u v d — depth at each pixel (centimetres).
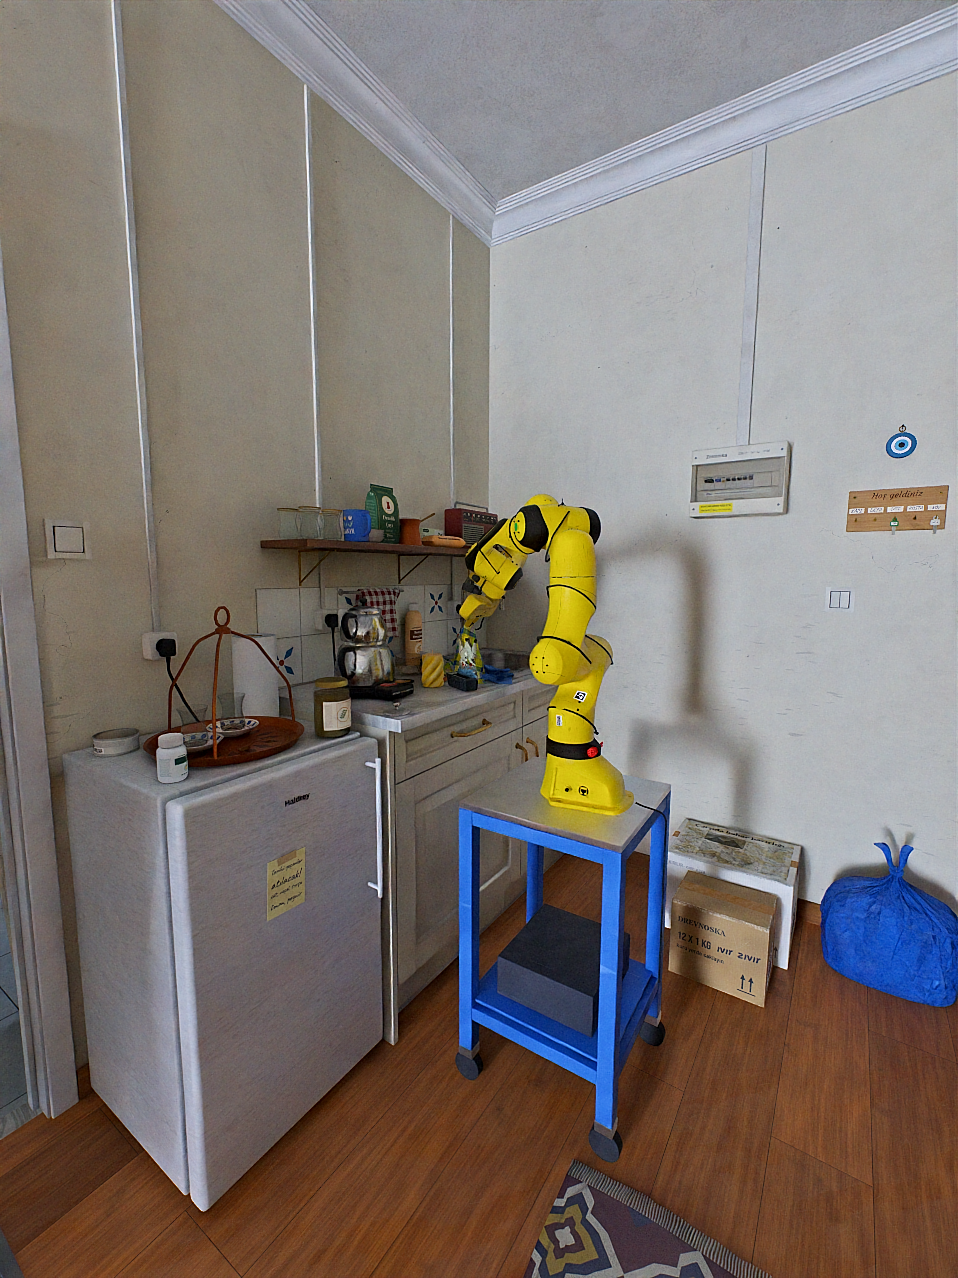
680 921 173.0
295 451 170.9
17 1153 120.2
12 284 112.3
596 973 130.7
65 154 118.1
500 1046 148.0
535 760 159.0
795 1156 120.4
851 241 176.8
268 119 156.0
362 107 179.1
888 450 175.5
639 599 225.8
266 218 157.5
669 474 214.7
